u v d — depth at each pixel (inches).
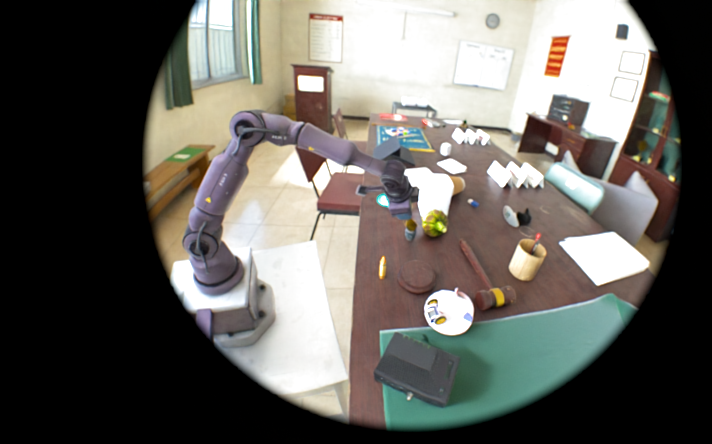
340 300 52.15
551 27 165.82
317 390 19.17
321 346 22.84
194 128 85.32
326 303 27.70
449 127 93.51
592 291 25.85
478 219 38.16
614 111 117.57
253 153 118.67
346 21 169.96
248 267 23.15
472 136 77.48
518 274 27.32
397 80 193.74
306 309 26.52
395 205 21.79
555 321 22.13
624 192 58.66
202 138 91.08
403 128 78.02
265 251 33.69
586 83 136.53
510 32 189.37
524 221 38.65
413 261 27.36
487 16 181.32
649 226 83.28
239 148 16.65
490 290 24.01
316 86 140.07
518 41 193.35
